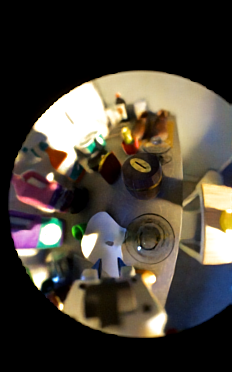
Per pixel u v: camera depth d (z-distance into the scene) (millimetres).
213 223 303
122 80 238
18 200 145
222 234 279
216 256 255
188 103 323
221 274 690
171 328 509
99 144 349
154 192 180
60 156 210
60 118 206
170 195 241
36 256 201
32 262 175
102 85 256
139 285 51
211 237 287
